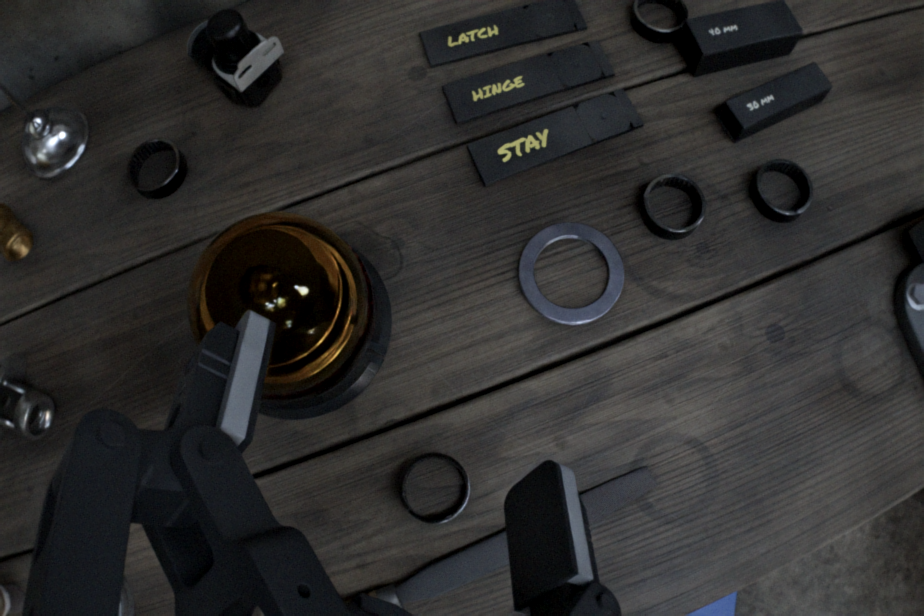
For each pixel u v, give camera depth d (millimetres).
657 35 653
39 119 611
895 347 574
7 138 667
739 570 530
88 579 97
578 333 589
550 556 181
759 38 618
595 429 567
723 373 575
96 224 634
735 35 619
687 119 640
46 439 579
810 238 605
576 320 587
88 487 108
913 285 564
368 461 566
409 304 601
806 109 641
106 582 99
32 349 602
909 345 570
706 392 571
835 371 571
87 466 110
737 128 633
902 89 646
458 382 582
